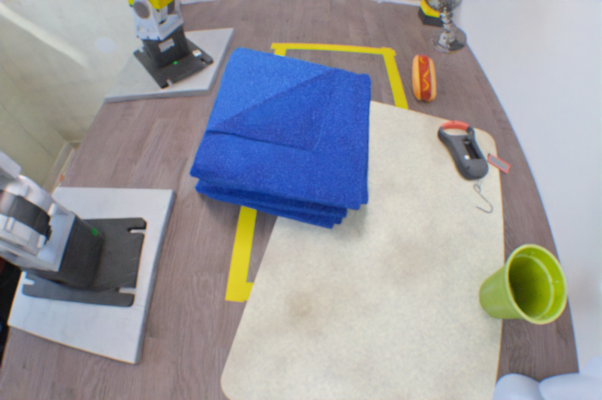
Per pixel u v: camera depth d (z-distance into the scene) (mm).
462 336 318
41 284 330
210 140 323
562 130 356
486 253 368
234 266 374
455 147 431
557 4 316
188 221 406
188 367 313
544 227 388
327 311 341
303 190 327
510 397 251
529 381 262
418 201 410
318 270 366
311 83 349
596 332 266
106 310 327
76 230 305
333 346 321
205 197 424
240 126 324
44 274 275
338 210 365
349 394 294
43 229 243
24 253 226
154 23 456
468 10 605
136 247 358
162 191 411
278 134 334
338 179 337
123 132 497
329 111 355
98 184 442
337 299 348
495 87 539
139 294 338
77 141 1561
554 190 380
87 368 304
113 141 487
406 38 634
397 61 582
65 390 287
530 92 426
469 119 498
